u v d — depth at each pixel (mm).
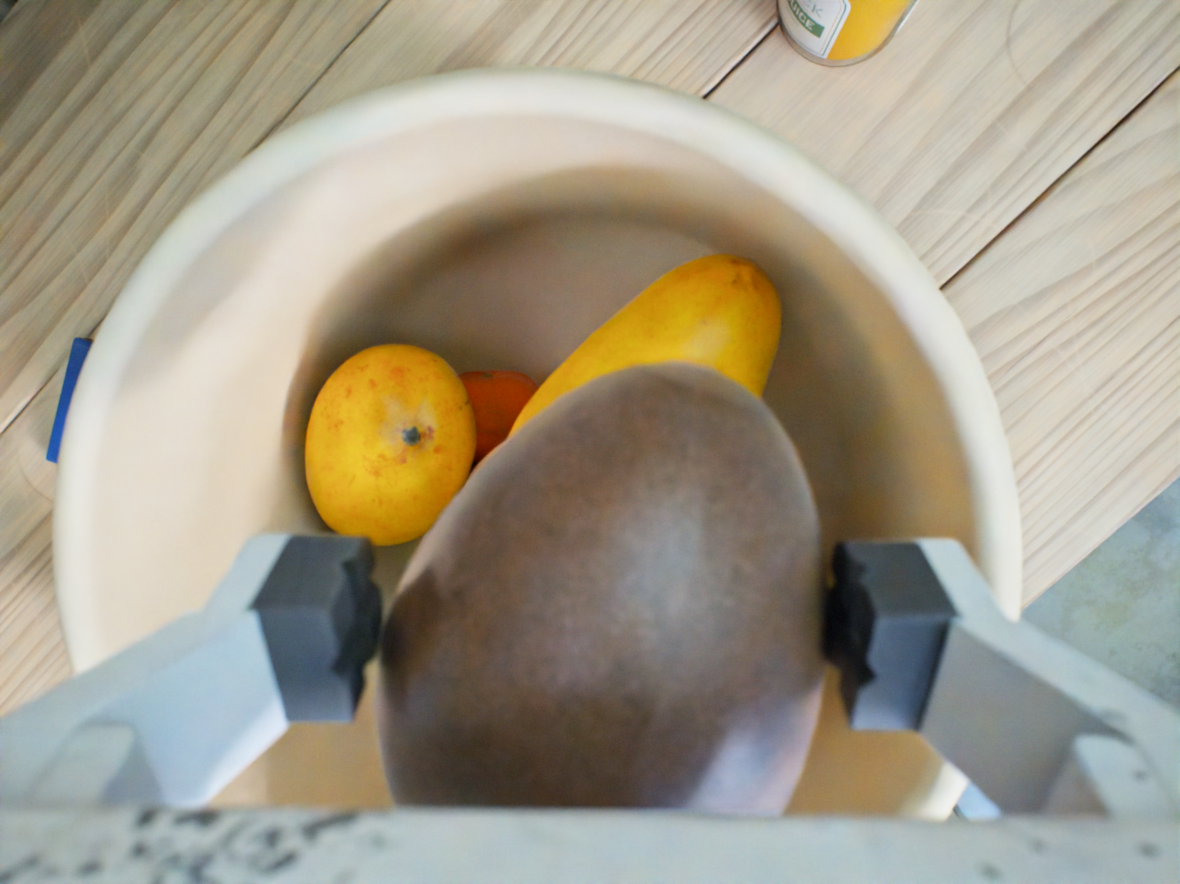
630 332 220
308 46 412
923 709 94
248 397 257
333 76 412
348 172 187
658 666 83
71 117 427
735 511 88
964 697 88
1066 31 379
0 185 434
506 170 232
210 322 207
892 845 54
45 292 437
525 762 83
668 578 84
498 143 196
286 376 282
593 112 165
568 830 56
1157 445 393
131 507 202
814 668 95
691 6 393
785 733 91
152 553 213
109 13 420
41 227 434
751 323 216
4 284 439
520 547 88
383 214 237
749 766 88
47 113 428
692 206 252
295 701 95
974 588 91
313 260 235
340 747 266
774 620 88
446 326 388
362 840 55
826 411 365
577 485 89
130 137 425
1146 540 1222
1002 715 84
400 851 54
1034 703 80
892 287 162
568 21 399
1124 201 384
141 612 206
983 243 392
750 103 395
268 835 55
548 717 83
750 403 98
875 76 389
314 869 52
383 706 98
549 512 89
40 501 449
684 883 51
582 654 83
